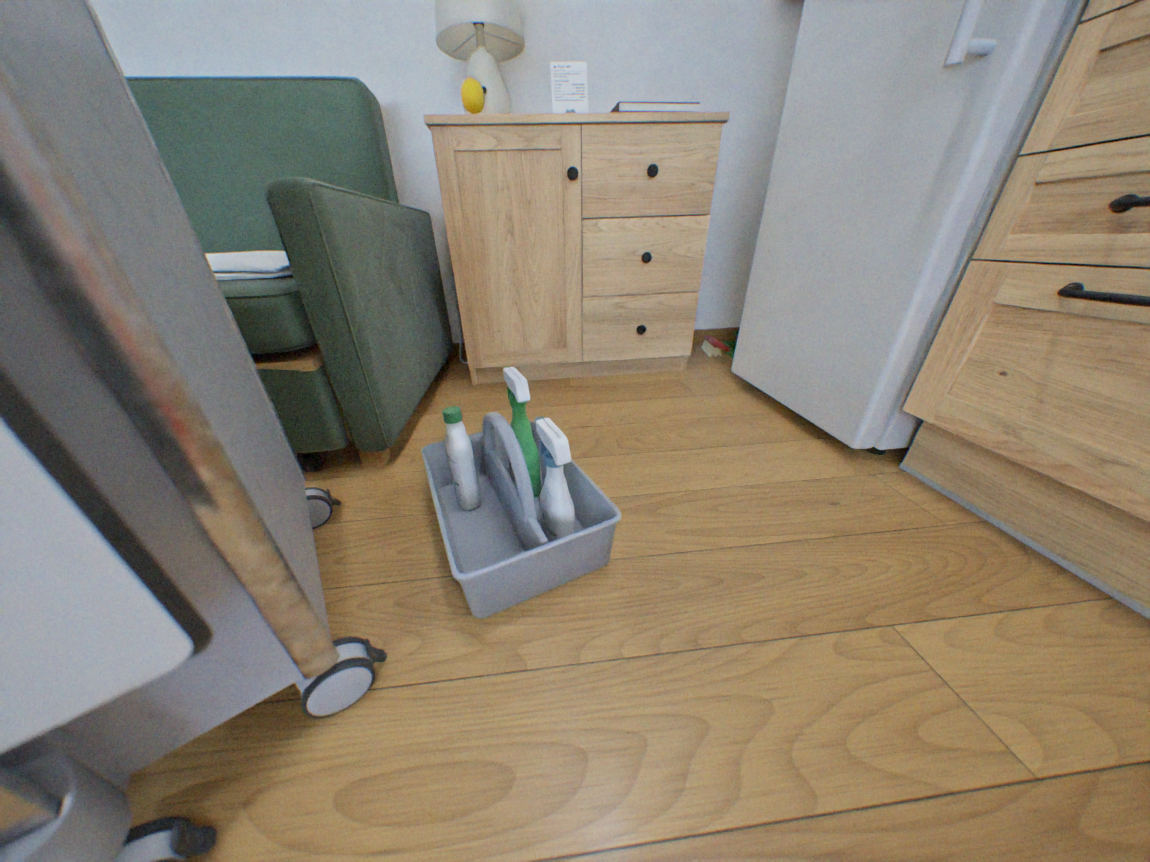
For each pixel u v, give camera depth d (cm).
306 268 64.1
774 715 40.8
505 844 32.7
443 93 125.7
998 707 40.8
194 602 29.2
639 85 130.0
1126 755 36.8
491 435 71.4
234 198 115.0
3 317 19.1
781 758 37.5
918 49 62.3
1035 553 59.5
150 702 29.9
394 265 93.8
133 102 42.8
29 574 16.2
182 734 32.4
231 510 27.9
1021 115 54.8
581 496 66.5
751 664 45.7
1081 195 48.9
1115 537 51.8
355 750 39.2
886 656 46.0
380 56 119.9
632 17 121.6
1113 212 45.7
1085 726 39.1
